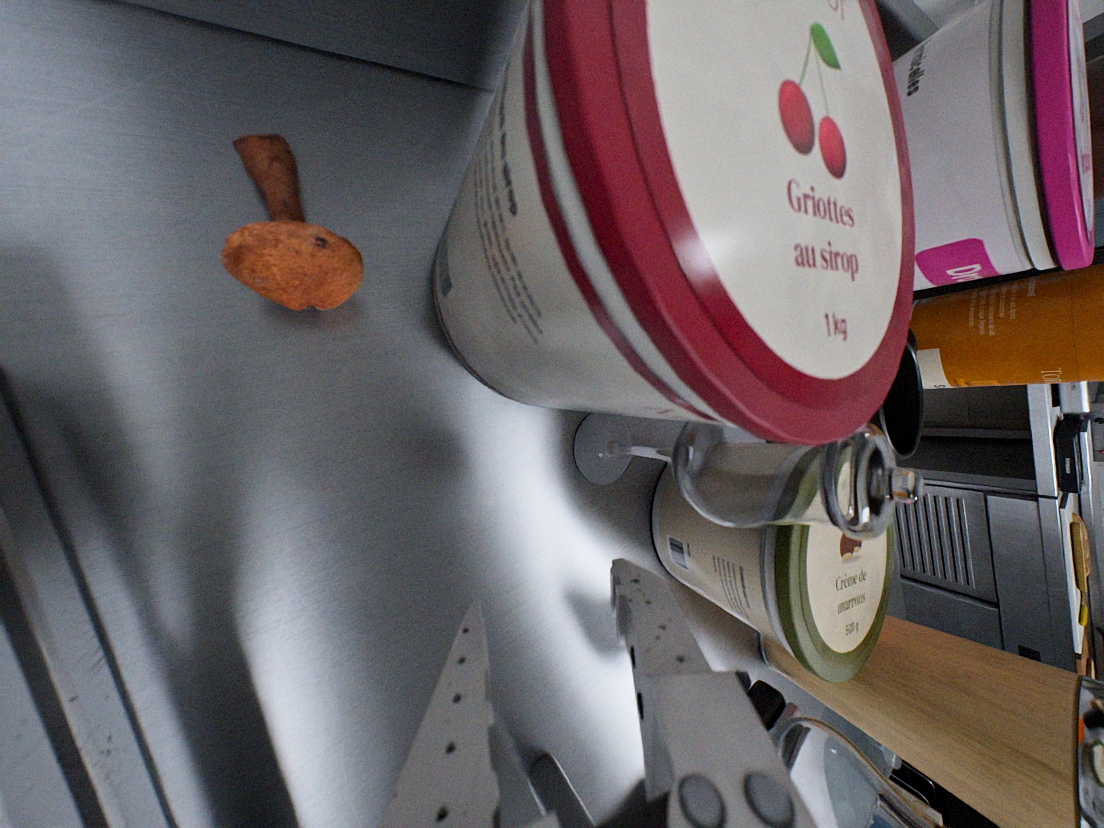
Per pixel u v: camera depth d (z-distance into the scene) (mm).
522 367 110
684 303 51
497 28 142
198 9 115
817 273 73
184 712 111
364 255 141
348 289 124
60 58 103
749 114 62
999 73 118
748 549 159
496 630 165
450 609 154
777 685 286
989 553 1401
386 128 147
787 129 68
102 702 98
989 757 172
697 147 54
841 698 226
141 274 110
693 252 52
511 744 167
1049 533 1245
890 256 96
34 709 81
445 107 161
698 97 54
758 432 66
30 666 87
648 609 101
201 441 115
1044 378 253
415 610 147
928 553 1555
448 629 153
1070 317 230
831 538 160
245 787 118
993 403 1730
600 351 73
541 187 60
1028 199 123
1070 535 1244
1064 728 162
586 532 193
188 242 115
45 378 99
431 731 73
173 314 113
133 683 106
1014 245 136
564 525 186
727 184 57
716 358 55
